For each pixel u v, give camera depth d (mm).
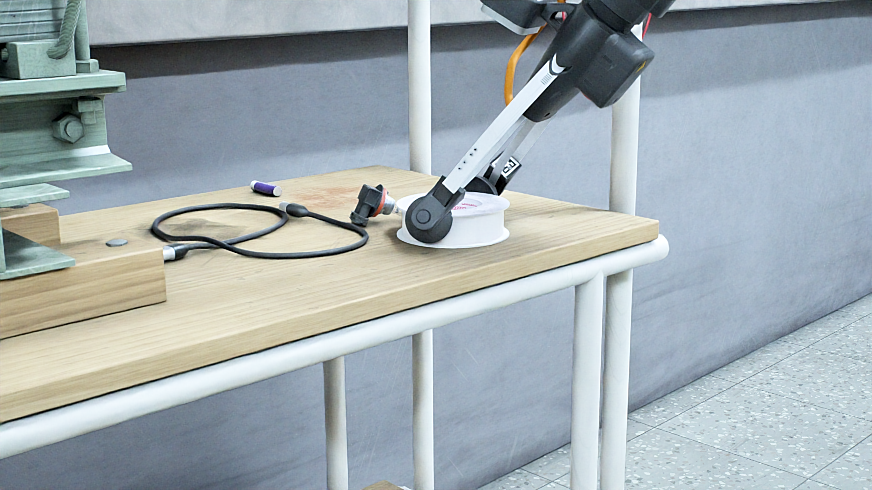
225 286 803
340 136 1442
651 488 1779
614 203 1043
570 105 1784
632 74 836
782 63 2272
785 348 2420
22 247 738
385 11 1368
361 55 1444
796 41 2299
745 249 2294
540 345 1836
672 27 1957
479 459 1770
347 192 1132
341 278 822
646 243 1002
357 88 1449
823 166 2492
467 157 864
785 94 2304
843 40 2456
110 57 1188
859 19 2497
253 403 1413
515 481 1807
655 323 2087
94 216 1031
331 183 1179
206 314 739
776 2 2070
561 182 1801
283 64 1356
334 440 1294
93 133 777
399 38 1488
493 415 1777
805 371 2283
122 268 739
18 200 677
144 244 764
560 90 852
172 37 1159
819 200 2507
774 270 2405
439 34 1541
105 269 730
